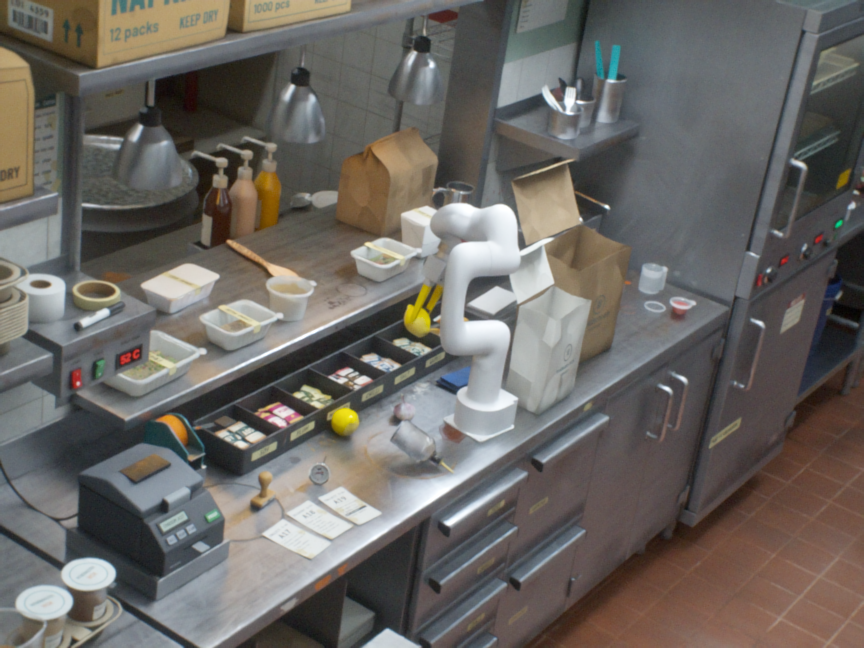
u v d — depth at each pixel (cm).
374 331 425.1
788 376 530.7
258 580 317.7
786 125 447.6
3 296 283.4
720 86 455.7
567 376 400.8
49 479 340.6
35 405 338.3
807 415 612.4
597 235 428.2
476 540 380.5
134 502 306.3
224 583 315.4
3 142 265.8
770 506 547.2
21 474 340.4
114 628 298.7
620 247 424.7
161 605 306.7
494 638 404.5
